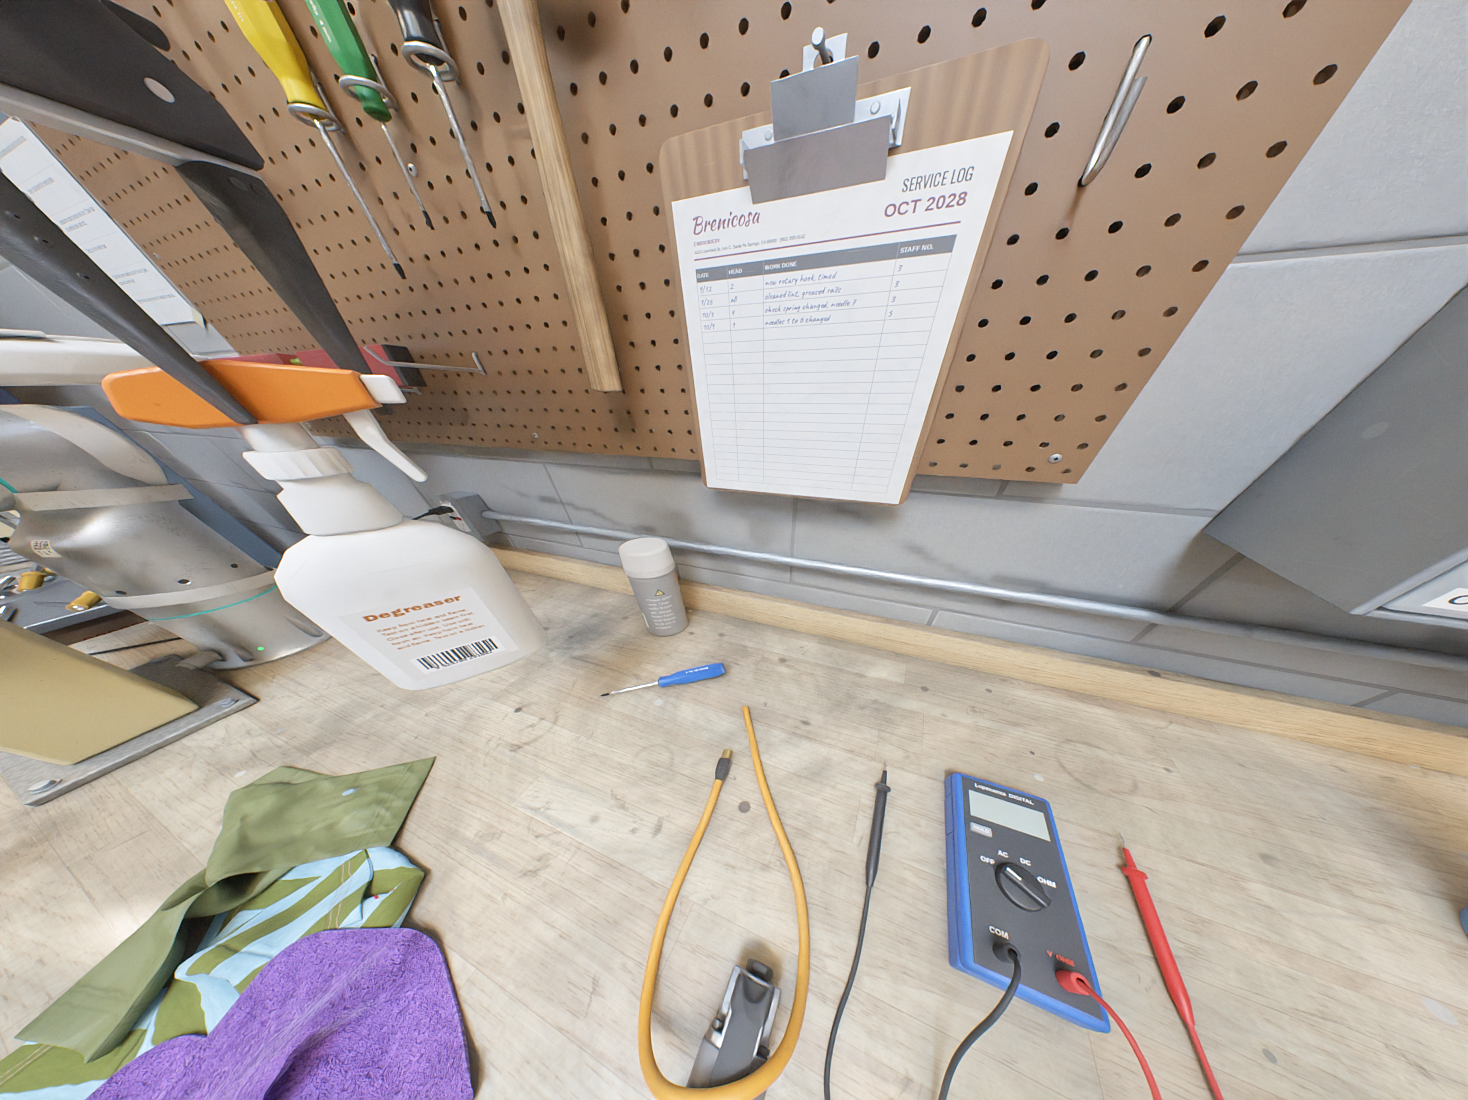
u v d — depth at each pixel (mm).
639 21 211
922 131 198
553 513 618
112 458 384
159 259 496
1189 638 372
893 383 283
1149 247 202
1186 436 268
